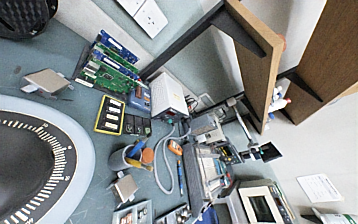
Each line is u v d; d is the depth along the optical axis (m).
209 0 0.379
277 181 1.062
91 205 0.228
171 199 0.401
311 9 0.471
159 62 0.466
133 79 0.367
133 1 0.325
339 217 0.763
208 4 0.388
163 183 0.400
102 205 0.242
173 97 0.484
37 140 0.110
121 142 0.334
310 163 0.979
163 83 0.494
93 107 0.309
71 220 0.200
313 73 0.579
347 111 0.950
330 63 0.469
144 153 0.334
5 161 0.090
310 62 0.564
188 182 0.493
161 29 0.427
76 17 0.330
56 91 0.238
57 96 0.255
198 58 0.574
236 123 1.429
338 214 0.782
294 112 0.975
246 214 0.916
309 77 0.618
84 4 0.310
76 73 0.303
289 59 0.715
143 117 0.442
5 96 0.127
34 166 0.102
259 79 0.352
